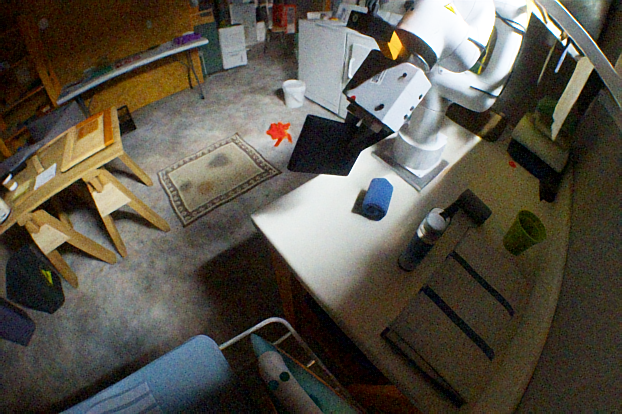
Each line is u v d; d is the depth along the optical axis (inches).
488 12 9.23
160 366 12.31
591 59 6.31
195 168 76.16
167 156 81.01
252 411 11.19
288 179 73.71
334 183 23.31
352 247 18.82
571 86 11.67
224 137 88.00
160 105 108.89
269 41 185.92
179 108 105.20
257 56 155.26
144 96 106.57
